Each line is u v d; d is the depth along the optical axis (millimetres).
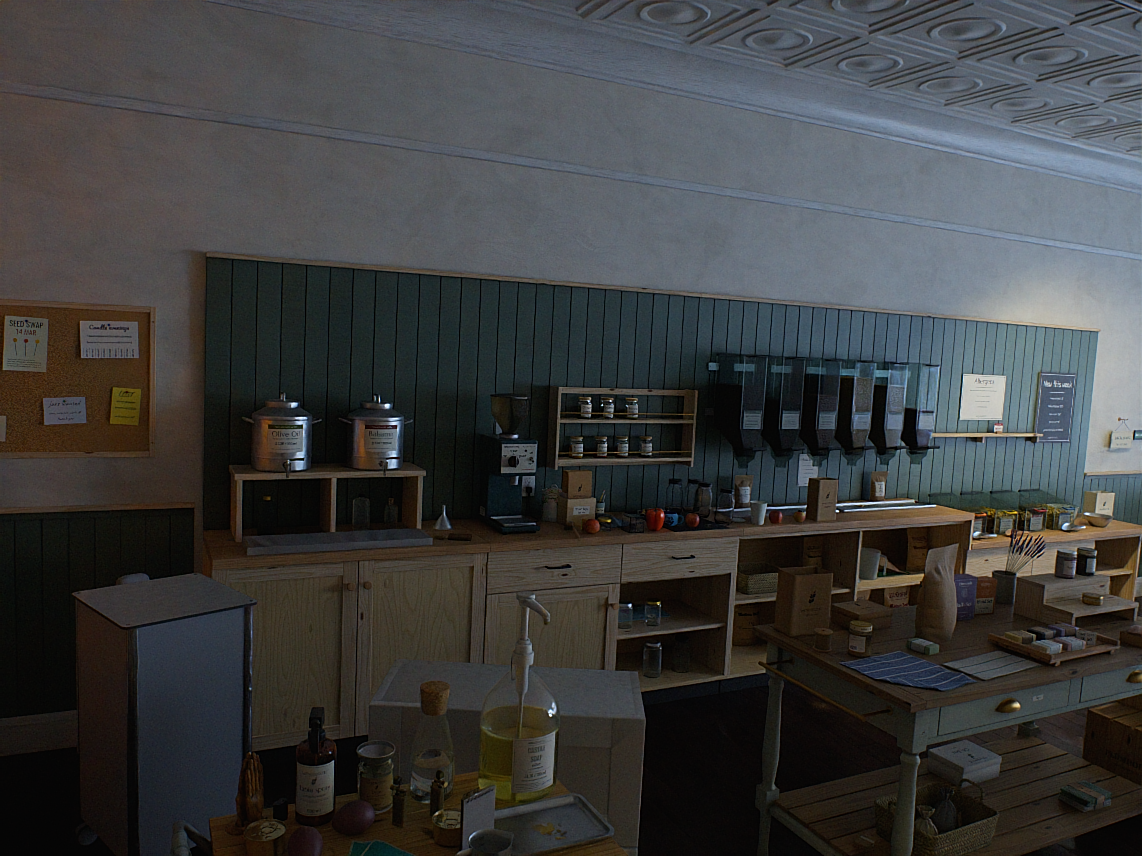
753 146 4824
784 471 5115
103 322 3499
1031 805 3065
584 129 4362
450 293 4107
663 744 3930
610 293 4483
